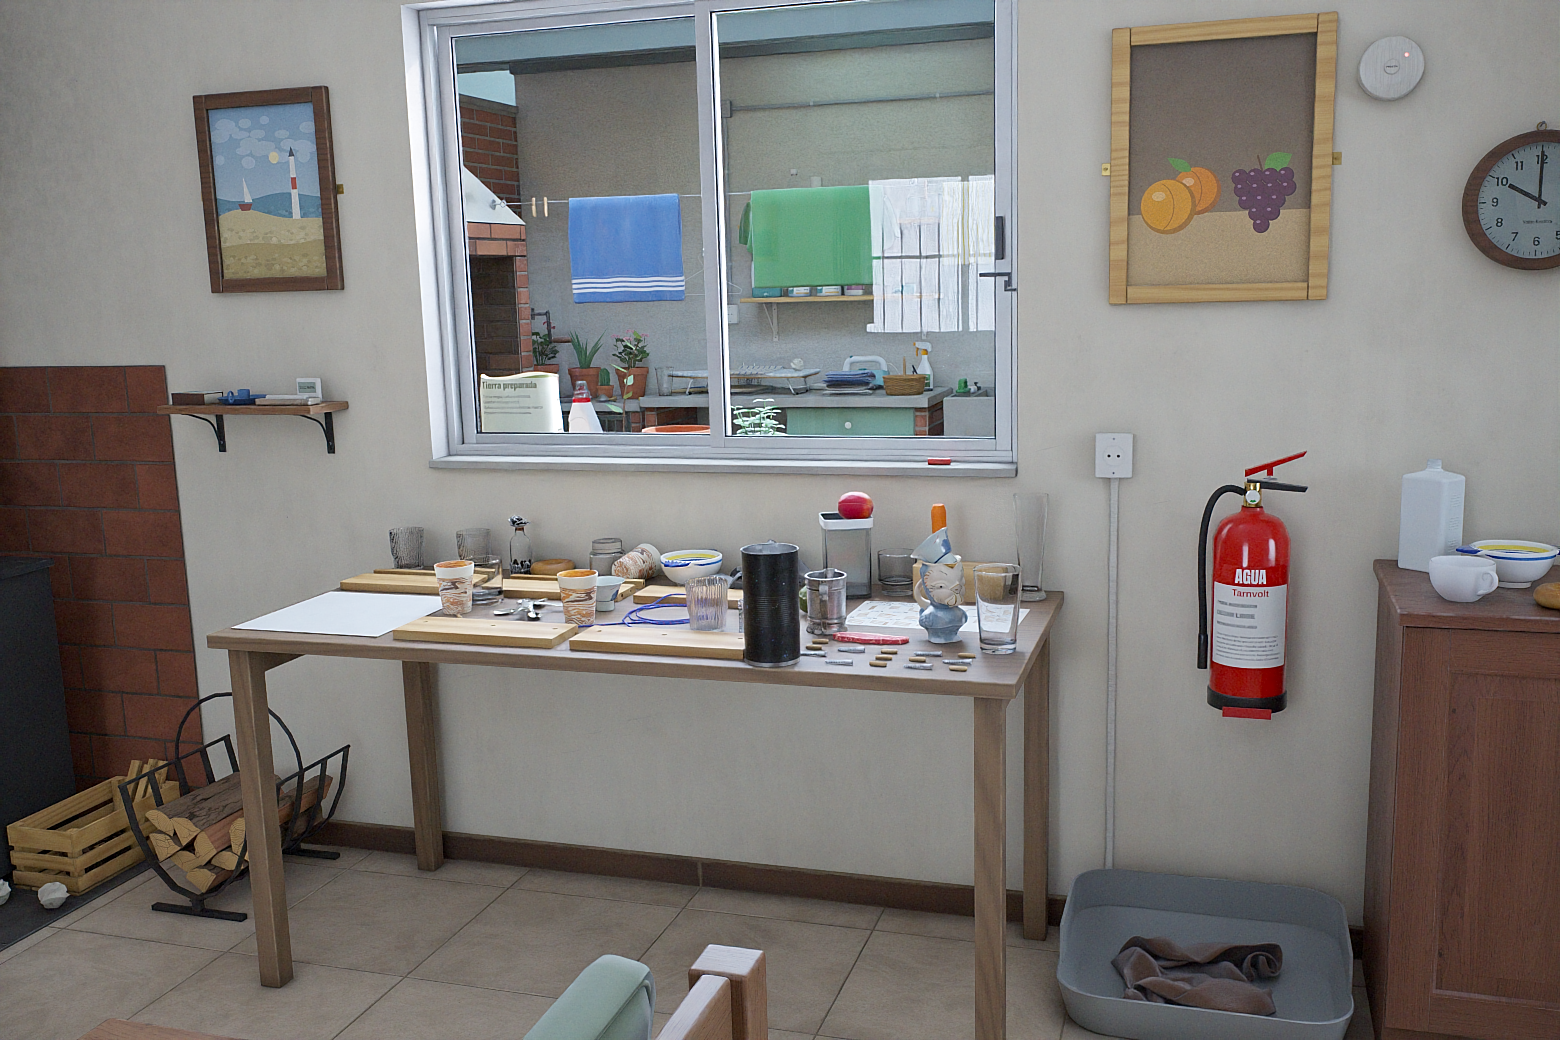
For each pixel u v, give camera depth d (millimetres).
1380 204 2664
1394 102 2626
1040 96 2814
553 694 3390
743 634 2601
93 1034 1576
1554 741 2322
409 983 2929
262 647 2749
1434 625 2332
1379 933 2593
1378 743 2698
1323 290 2699
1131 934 2998
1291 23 2635
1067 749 3031
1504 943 2402
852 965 2956
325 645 2704
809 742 3210
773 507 3137
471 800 3514
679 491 3199
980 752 2372
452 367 3411
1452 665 2348
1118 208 2785
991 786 2377
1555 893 2363
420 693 3404
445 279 3370
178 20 3376
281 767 3674
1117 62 2739
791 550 2490
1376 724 2742
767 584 2420
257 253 3411
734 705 3251
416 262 3299
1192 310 2799
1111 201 2787
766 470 3103
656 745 3330
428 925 3193
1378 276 2686
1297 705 2870
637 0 3105
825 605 2621
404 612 2918
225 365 3508
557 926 3170
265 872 2878
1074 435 2911
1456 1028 2450
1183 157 2744
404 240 3298
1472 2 2560
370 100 3261
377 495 3441
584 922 3186
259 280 3409
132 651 3746
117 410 3622
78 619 3782
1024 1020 2719
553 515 3305
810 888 3265
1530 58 2548
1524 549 2545
